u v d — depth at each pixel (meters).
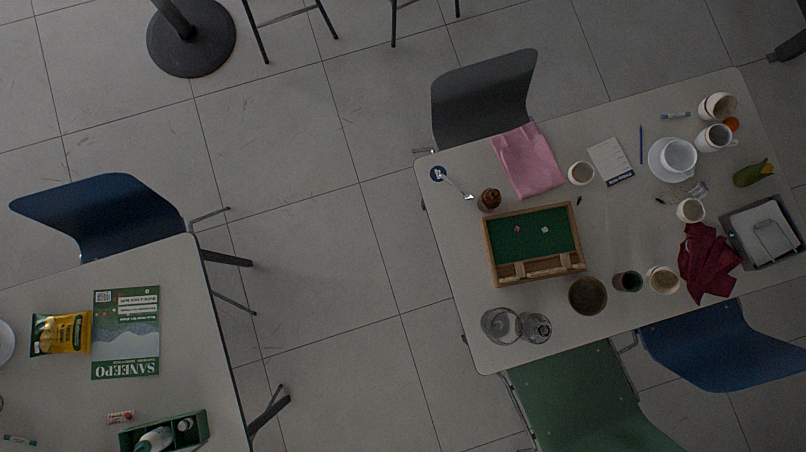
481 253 1.676
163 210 1.947
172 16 2.337
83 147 2.482
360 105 2.529
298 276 2.392
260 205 2.444
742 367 1.666
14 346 1.595
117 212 1.869
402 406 2.303
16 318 1.629
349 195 2.456
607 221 1.696
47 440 1.572
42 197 1.647
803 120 2.537
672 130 1.749
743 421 2.306
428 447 2.276
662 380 2.331
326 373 2.323
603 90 2.553
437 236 1.683
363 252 2.413
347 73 2.556
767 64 2.583
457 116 1.985
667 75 2.569
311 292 2.381
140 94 2.528
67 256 2.397
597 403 1.889
